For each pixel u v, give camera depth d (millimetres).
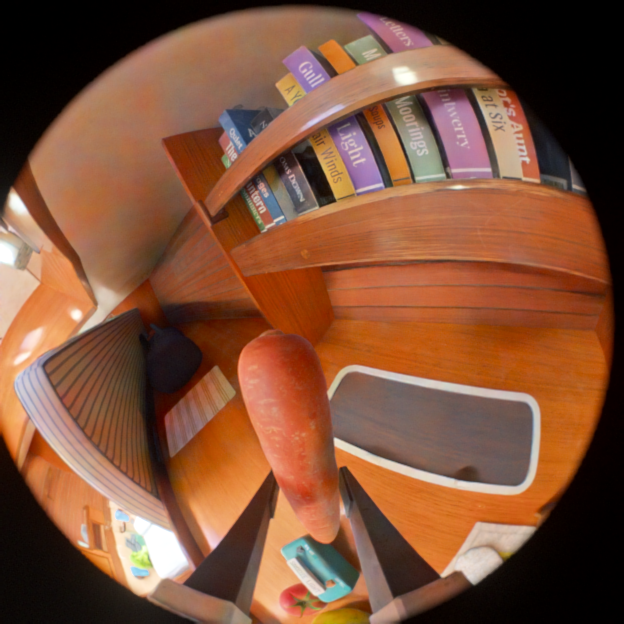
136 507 139
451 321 308
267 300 333
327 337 463
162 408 518
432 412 207
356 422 262
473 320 271
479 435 136
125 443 224
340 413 289
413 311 358
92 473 96
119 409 286
